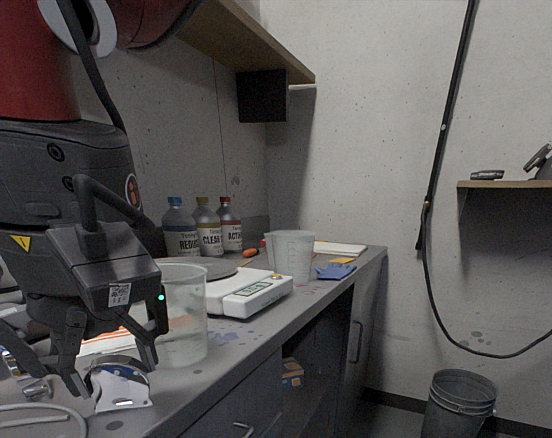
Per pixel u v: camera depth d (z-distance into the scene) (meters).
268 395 0.628
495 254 1.374
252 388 0.557
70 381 0.303
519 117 1.155
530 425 1.685
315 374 1.292
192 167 1.123
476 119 1.196
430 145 1.278
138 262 0.182
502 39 1.088
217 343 0.511
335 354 1.222
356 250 1.256
